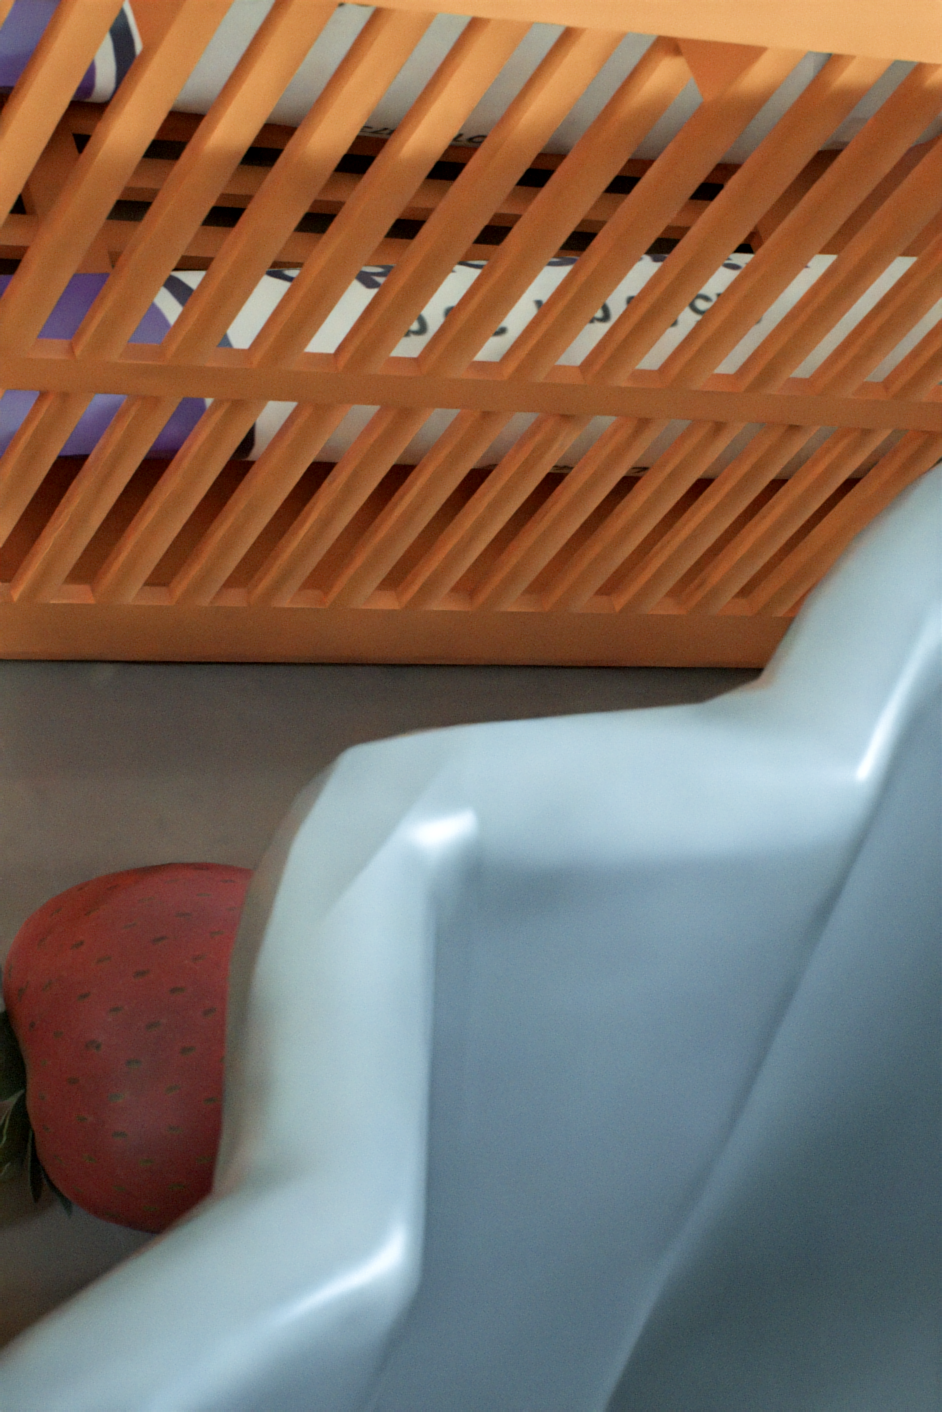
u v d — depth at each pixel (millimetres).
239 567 266
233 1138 123
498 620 265
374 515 275
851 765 142
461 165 313
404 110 294
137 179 290
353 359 226
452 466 242
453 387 232
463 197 212
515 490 247
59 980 218
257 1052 124
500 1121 149
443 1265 156
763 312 231
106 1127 215
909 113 213
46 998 218
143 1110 214
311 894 128
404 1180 121
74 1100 216
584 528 283
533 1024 144
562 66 201
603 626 269
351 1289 118
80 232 207
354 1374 121
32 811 250
